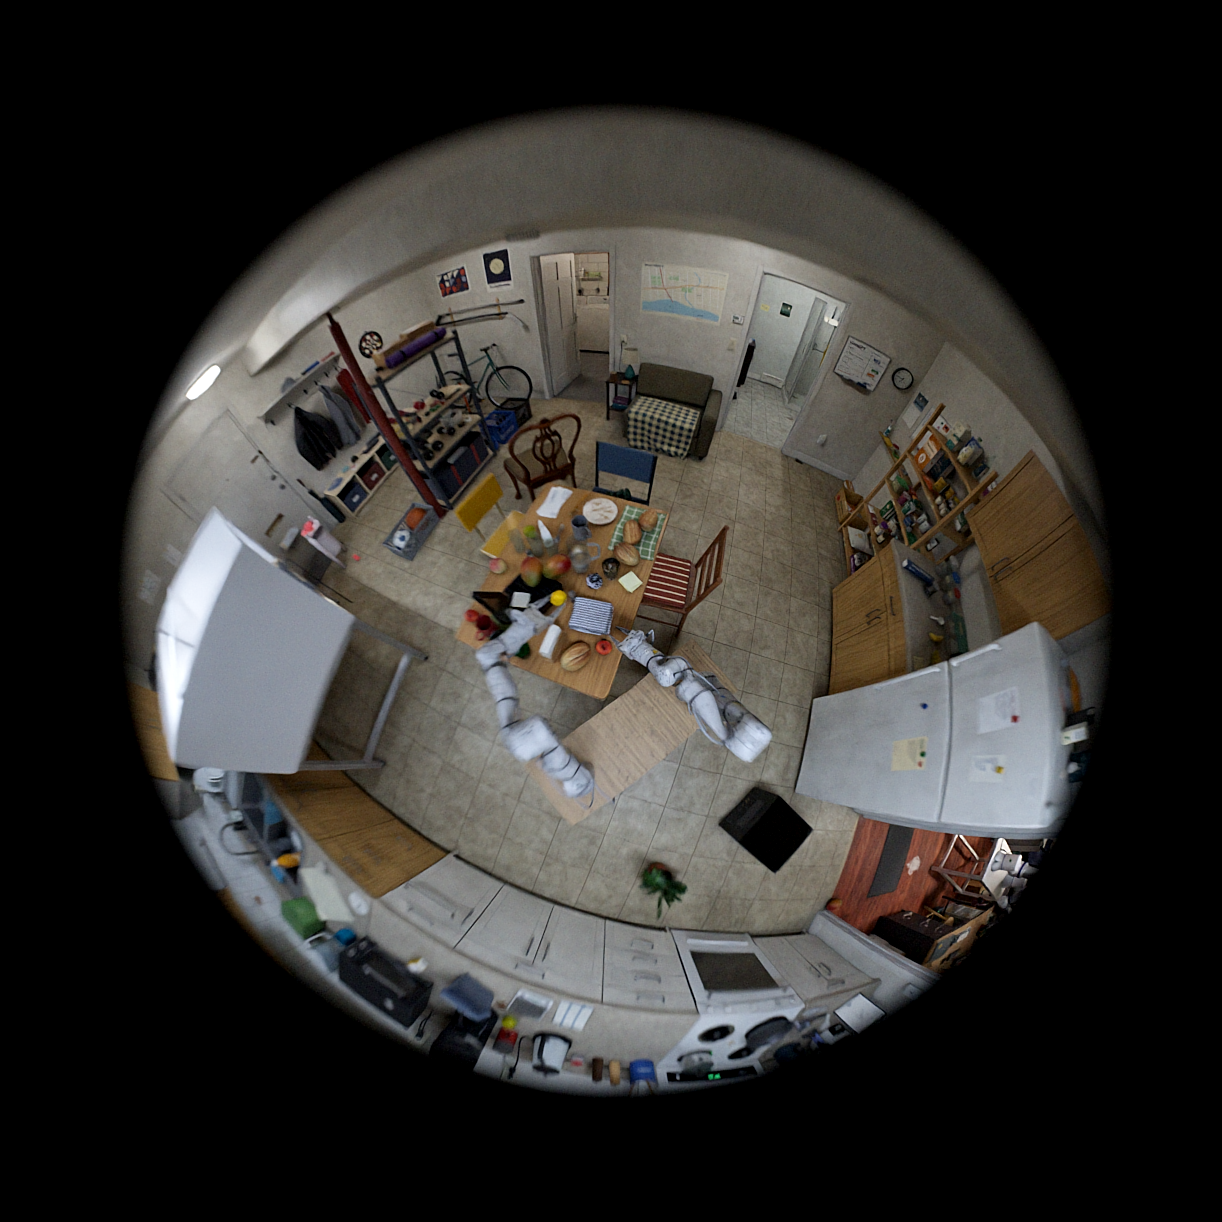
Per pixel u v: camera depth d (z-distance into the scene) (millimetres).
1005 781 272
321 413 1796
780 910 1156
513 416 2965
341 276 378
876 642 1434
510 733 639
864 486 2624
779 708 1852
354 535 2507
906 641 1146
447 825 1455
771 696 1892
